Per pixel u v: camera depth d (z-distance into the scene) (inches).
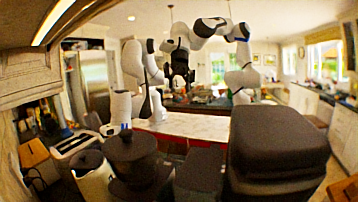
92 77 93.48
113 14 75.38
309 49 85.39
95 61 94.76
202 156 10.18
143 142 9.71
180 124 38.75
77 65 81.68
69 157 14.10
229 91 62.72
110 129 17.94
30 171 10.98
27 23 5.68
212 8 78.13
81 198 13.65
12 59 8.17
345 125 25.24
